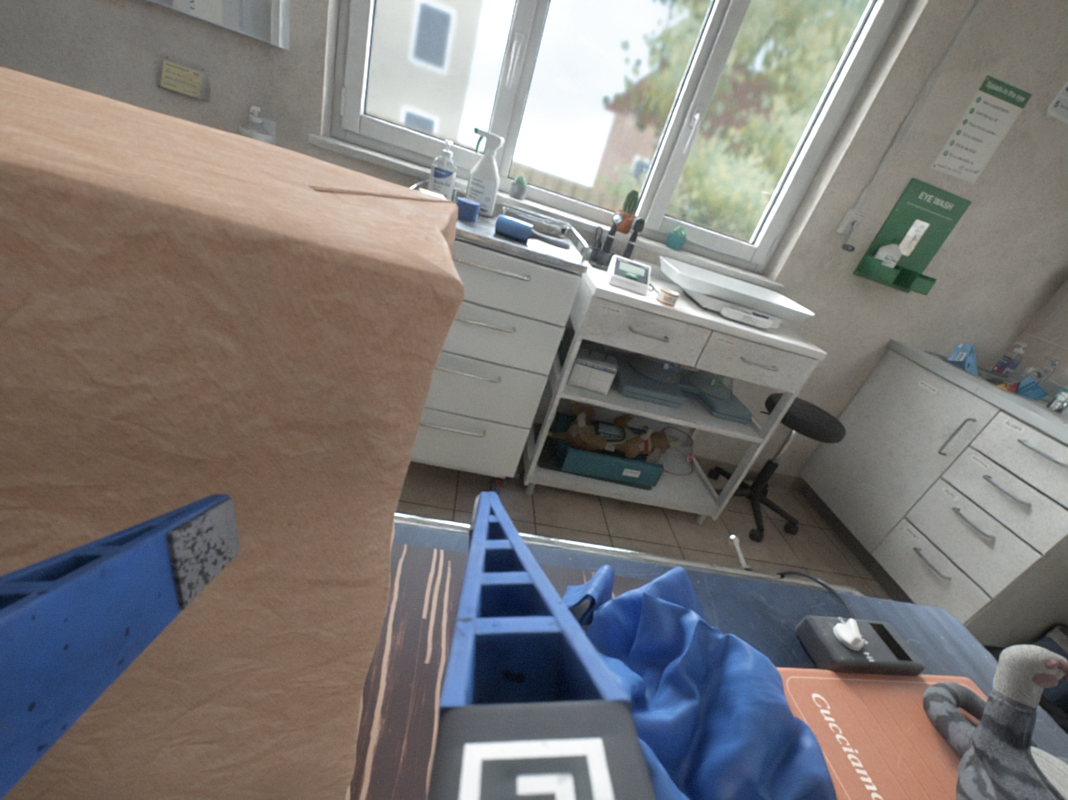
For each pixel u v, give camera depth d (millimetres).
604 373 1630
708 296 1565
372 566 156
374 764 321
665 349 1531
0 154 90
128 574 82
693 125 1674
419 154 1680
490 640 61
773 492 2448
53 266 99
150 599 87
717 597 563
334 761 207
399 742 337
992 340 2164
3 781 62
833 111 1696
